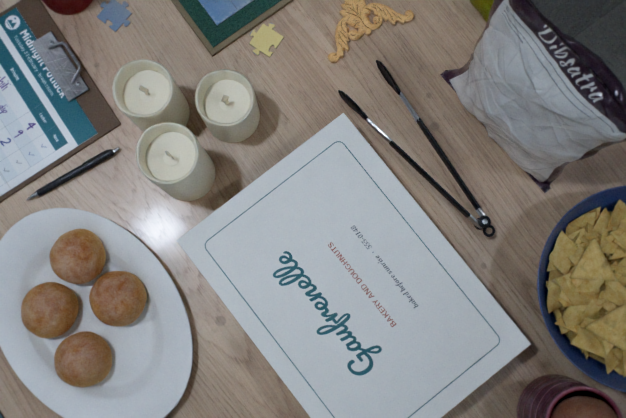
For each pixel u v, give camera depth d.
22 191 0.965
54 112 0.974
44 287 0.908
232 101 0.912
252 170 0.966
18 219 0.960
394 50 0.986
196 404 0.926
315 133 0.972
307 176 0.890
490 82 0.827
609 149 0.965
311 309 0.868
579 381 0.925
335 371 0.858
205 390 0.928
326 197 0.886
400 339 0.863
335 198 0.886
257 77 0.983
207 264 0.877
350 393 0.855
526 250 0.948
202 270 0.876
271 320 0.867
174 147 0.853
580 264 0.884
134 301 0.904
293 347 0.862
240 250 0.879
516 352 0.859
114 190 0.964
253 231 0.881
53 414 0.926
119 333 0.936
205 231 0.882
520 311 0.938
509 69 0.772
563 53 0.695
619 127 0.695
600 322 0.873
